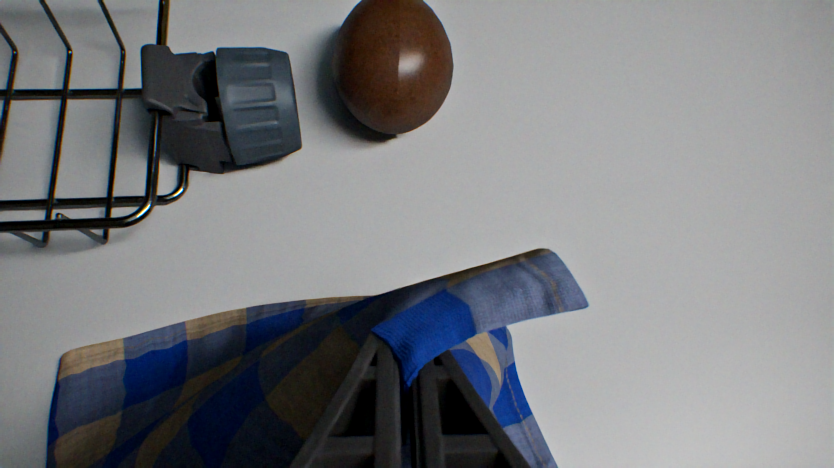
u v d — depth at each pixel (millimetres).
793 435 279
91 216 285
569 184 316
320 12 340
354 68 271
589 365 282
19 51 312
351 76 273
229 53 264
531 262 111
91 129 301
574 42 350
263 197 296
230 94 256
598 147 326
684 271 304
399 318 106
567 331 287
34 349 261
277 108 262
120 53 318
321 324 153
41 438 249
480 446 84
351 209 299
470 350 185
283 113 263
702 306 298
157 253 281
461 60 338
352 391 93
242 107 257
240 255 285
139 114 306
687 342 291
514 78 337
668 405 279
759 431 279
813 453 277
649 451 270
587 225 308
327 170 305
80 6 326
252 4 338
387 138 315
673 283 301
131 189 291
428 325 102
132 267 278
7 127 297
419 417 89
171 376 250
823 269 312
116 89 303
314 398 128
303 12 339
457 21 347
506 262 114
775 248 314
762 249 313
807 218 322
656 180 322
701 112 341
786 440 278
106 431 233
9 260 274
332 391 125
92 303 270
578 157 322
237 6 336
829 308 304
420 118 283
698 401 281
